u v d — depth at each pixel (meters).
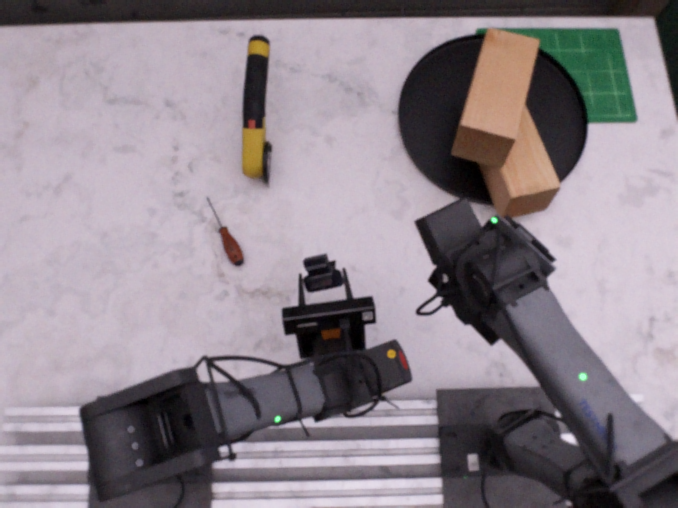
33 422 0.889
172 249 1.015
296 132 1.083
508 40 0.937
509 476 0.866
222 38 1.143
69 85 1.110
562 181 1.036
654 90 1.117
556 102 1.099
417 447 0.883
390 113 1.096
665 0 1.283
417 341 0.971
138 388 0.502
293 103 1.101
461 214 0.639
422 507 0.895
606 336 0.975
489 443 0.837
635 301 0.993
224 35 1.145
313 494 0.869
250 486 0.865
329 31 1.150
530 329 0.531
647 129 1.091
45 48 1.135
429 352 0.966
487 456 0.847
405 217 1.035
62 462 0.872
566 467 0.602
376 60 1.131
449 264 0.622
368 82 1.116
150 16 1.377
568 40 1.145
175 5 1.346
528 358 0.498
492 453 0.796
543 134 1.080
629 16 1.333
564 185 1.056
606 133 1.088
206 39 1.142
